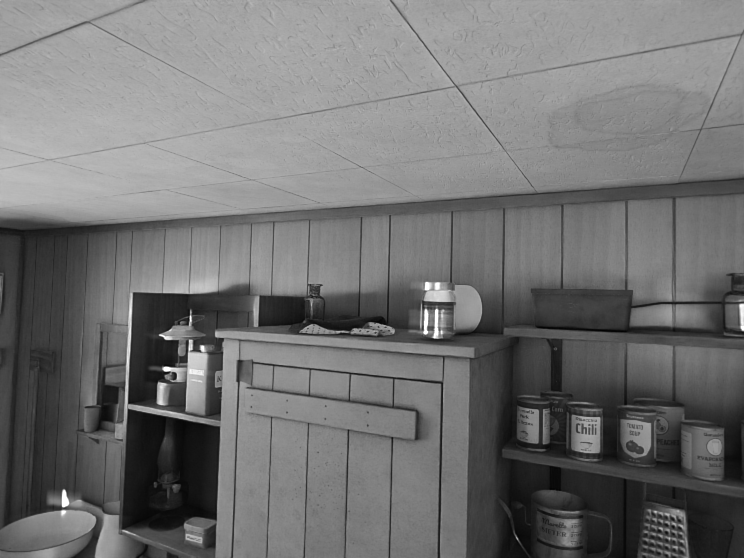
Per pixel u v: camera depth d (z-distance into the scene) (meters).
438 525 0.983
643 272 1.215
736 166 1.034
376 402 1.059
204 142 0.970
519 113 0.778
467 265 1.421
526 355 1.333
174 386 1.652
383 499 1.040
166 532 1.639
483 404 1.063
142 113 0.822
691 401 1.156
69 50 0.614
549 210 1.324
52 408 2.304
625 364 1.223
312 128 0.871
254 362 1.235
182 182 1.321
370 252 1.569
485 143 0.929
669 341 0.991
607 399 1.237
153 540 1.584
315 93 0.722
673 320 1.180
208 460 1.821
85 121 0.867
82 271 2.251
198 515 1.772
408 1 0.495
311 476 1.125
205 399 1.527
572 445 1.080
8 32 0.575
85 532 2.029
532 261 1.338
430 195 1.397
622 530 1.208
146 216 1.923
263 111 0.798
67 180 1.334
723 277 1.139
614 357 1.235
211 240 1.890
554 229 1.316
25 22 0.553
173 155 1.065
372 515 1.050
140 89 0.725
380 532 1.039
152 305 1.754
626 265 1.232
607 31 0.539
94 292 2.203
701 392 1.148
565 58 0.600
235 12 0.522
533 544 1.146
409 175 1.182
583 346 1.269
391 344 1.030
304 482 1.133
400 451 1.027
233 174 1.217
